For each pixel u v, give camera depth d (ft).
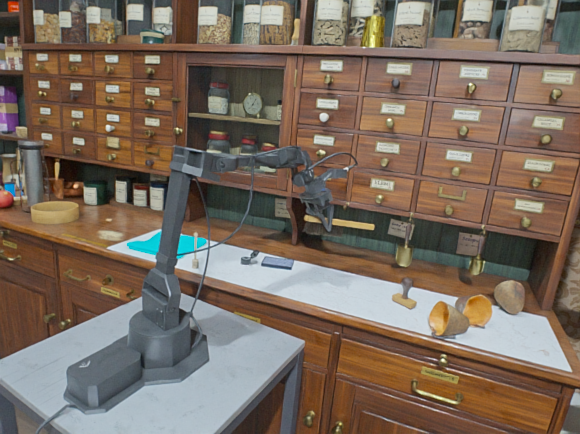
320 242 4.873
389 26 4.170
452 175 3.575
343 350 3.276
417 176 3.696
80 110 5.176
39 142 4.864
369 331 3.099
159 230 4.778
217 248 4.345
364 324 3.060
